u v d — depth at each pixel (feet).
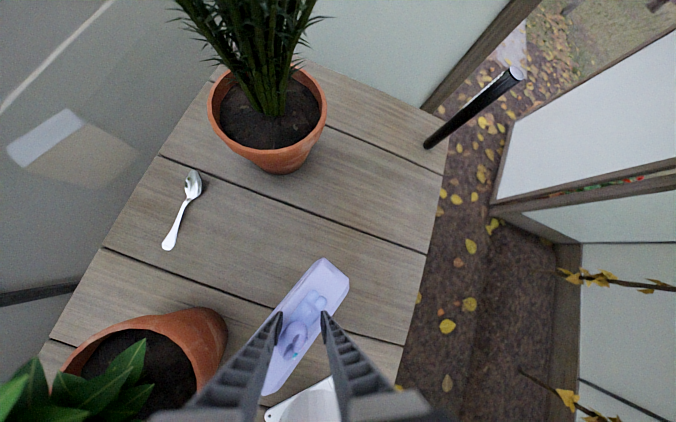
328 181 1.155
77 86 0.847
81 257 1.170
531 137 3.999
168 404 0.533
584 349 3.311
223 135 0.666
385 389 0.216
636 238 3.064
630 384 2.689
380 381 0.241
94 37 0.835
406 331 1.058
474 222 4.087
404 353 3.254
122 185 1.258
